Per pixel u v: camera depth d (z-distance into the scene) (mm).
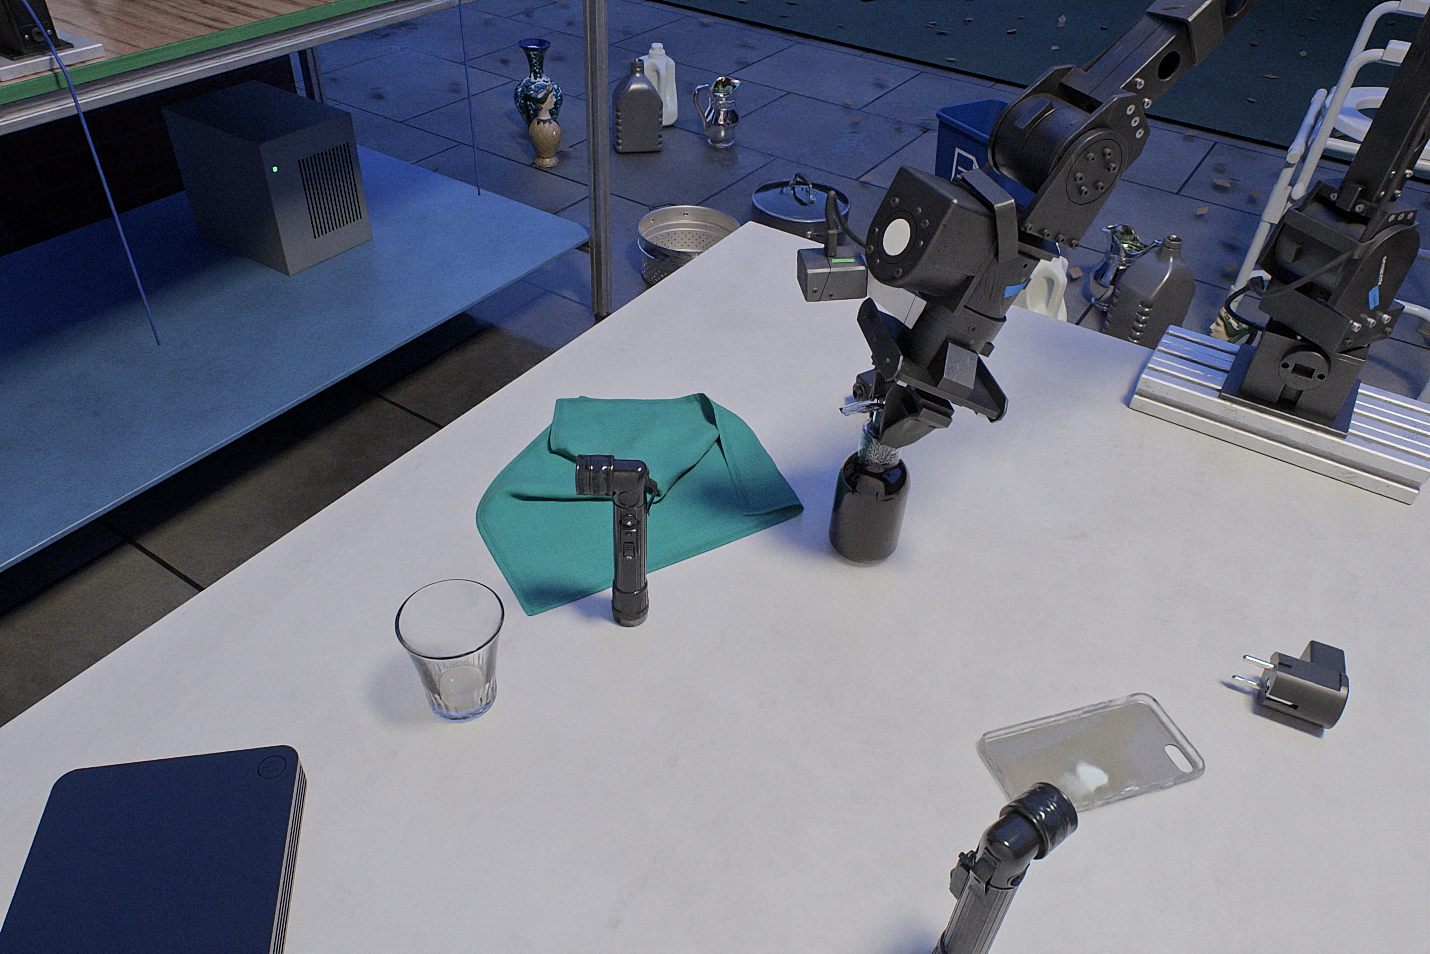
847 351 1074
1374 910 610
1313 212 861
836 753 681
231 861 572
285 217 2170
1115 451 958
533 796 645
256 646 730
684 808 644
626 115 3372
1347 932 599
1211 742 701
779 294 1163
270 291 2186
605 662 733
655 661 735
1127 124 635
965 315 686
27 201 2495
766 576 808
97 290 2158
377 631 746
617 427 948
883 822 642
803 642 756
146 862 569
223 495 2012
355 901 587
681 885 603
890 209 657
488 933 576
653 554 820
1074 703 723
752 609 780
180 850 576
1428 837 651
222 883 562
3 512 1616
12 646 1696
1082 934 591
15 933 535
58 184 2541
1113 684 738
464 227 2462
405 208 2528
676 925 584
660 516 856
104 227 2380
